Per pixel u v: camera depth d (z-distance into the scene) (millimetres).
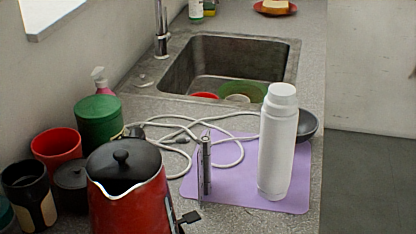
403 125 2573
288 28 1700
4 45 807
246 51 1644
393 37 2311
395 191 2216
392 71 2413
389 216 2068
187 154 1030
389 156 2463
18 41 846
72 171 863
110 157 663
